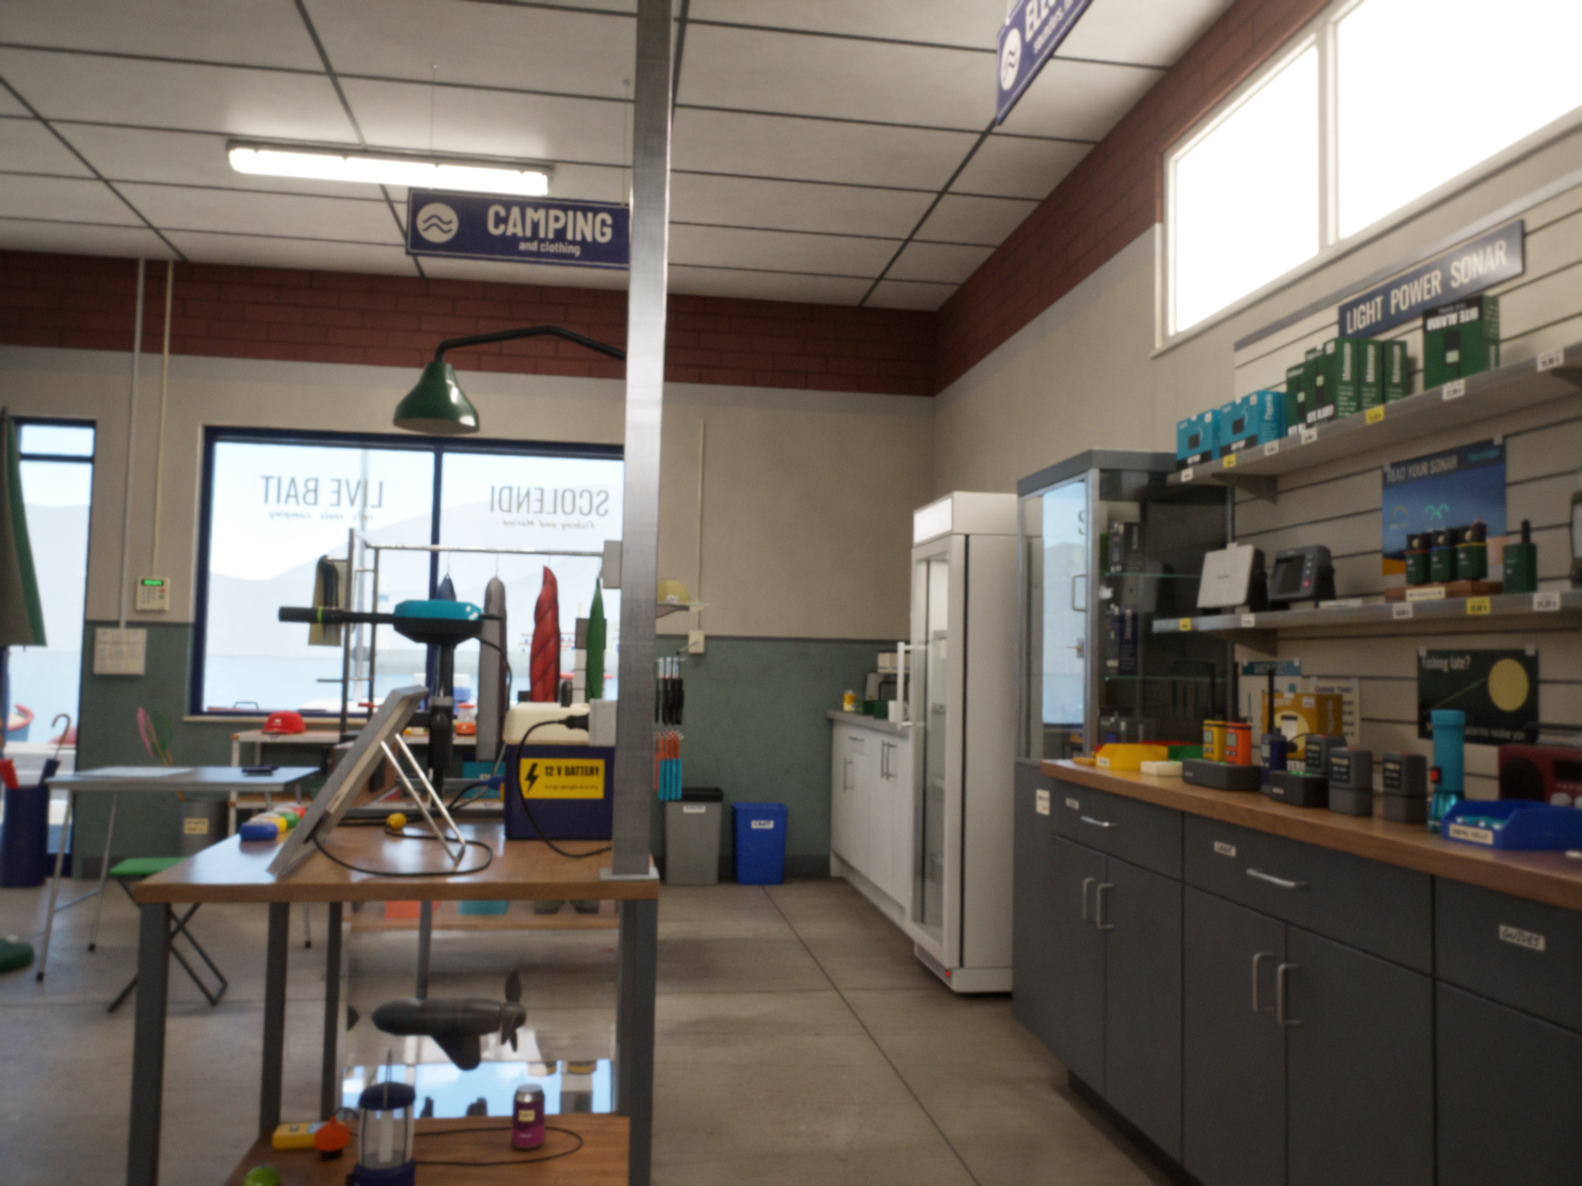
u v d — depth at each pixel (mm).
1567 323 2351
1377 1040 1965
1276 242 3574
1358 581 2976
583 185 5266
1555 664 2356
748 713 6712
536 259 4226
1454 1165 1783
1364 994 2002
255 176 5244
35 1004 3961
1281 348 3362
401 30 3997
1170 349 4070
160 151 5004
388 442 6582
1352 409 2757
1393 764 2139
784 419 6834
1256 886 2337
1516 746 2087
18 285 6270
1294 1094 2191
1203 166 4030
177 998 4064
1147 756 3143
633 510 2003
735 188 5264
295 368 6453
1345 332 3045
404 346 6544
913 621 4823
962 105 4444
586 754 2396
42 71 4334
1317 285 3238
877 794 5643
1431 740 2699
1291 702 2911
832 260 6170
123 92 4483
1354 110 3216
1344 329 3049
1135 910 2852
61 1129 2932
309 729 6363
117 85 4429
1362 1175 1993
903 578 6886
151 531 6300
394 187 5334
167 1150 2822
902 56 4097
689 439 6747
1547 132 2436
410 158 4969
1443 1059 1813
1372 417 2580
